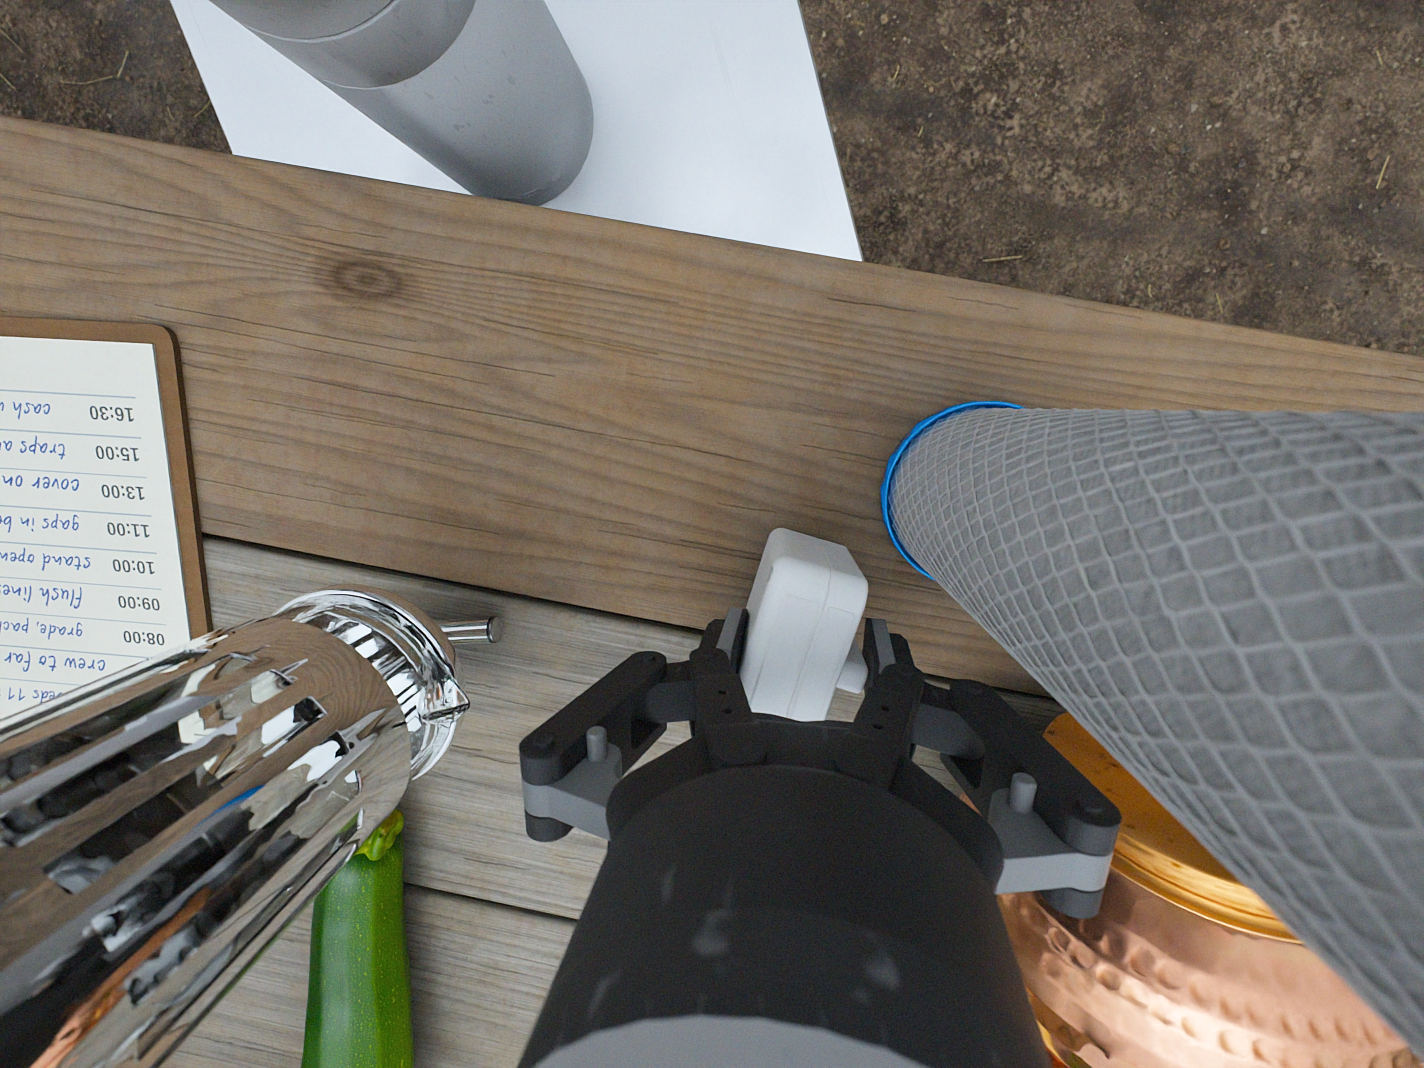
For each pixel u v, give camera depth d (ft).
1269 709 0.208
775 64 1.103
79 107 3.338
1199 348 0.765
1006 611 0.431
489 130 0.888
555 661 0.916
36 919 0.308
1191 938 0.522
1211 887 0.525
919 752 0.901
